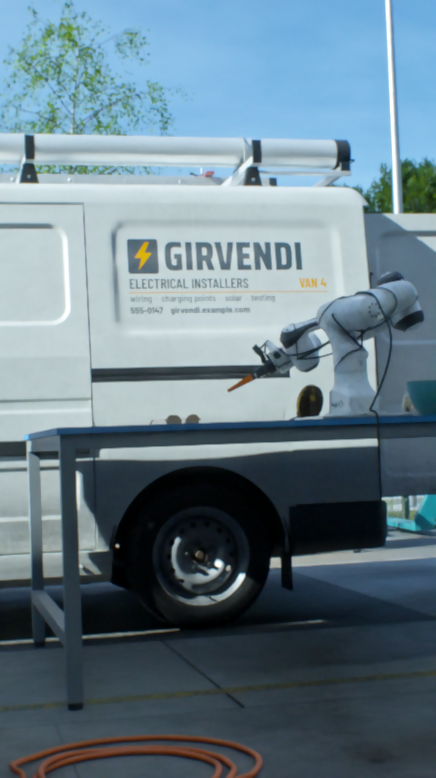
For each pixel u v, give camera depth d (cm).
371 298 393.9
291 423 379.5
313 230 533.2
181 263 517.2
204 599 512.5
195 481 515.3
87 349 501.3
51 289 503.4
